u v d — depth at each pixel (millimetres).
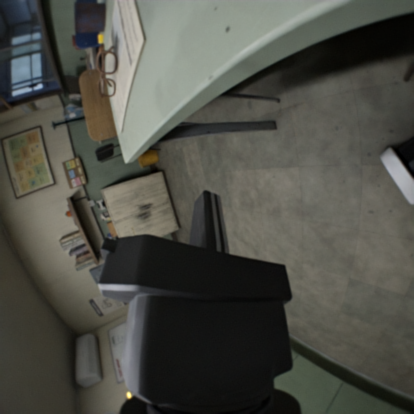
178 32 96
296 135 722
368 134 471
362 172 540
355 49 364
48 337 1312
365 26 289
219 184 1368
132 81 204
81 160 1908
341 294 766
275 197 963
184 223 2355
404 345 451
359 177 557
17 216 1447
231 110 978
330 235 747
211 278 70
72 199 1817
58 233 1812
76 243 1786
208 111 1147
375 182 508
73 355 1566
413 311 427
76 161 1834
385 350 548
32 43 578
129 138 328
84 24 229
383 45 283
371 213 554
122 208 1987
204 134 552
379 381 562
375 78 365
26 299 1289
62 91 1268
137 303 57
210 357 51
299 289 1029
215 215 116
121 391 1212
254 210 1146
